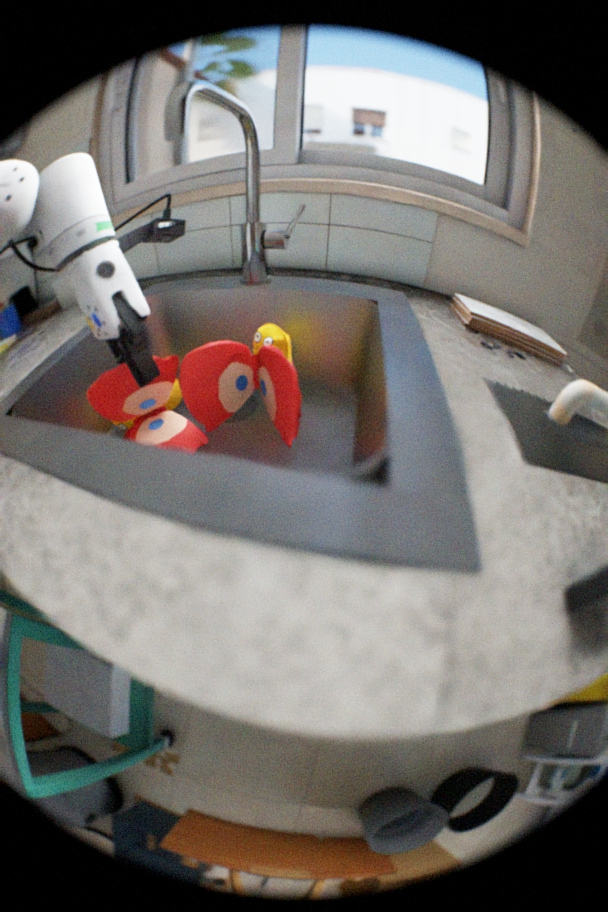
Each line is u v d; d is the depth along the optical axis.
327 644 0.091
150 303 0.377
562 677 0.061
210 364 0.304
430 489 0.136
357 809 0.343
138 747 0.350
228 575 0.107
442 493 0.134
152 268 0.480
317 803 0.376
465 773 0.354
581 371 0.424
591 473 0.147
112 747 0.415
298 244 0.420
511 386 0.219
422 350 0.239
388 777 0.439
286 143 0.263
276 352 0.276
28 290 0.441
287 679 0.081
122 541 0.112
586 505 0.128
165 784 0.363
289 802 0.379
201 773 0.436
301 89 0.143
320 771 0.480
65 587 0.092
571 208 0.151
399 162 0.274
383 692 0.077
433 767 0.436
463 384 0.209
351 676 0.082
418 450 0.153
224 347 0.301
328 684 0.080
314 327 0.391
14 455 0.140
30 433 0.156
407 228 0.349
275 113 0.197
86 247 0.152
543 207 0.195
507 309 0.409
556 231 0.220
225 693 0.076
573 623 0.079
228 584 0.105
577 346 0.385
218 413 0.364
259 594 0.103
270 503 0.129
